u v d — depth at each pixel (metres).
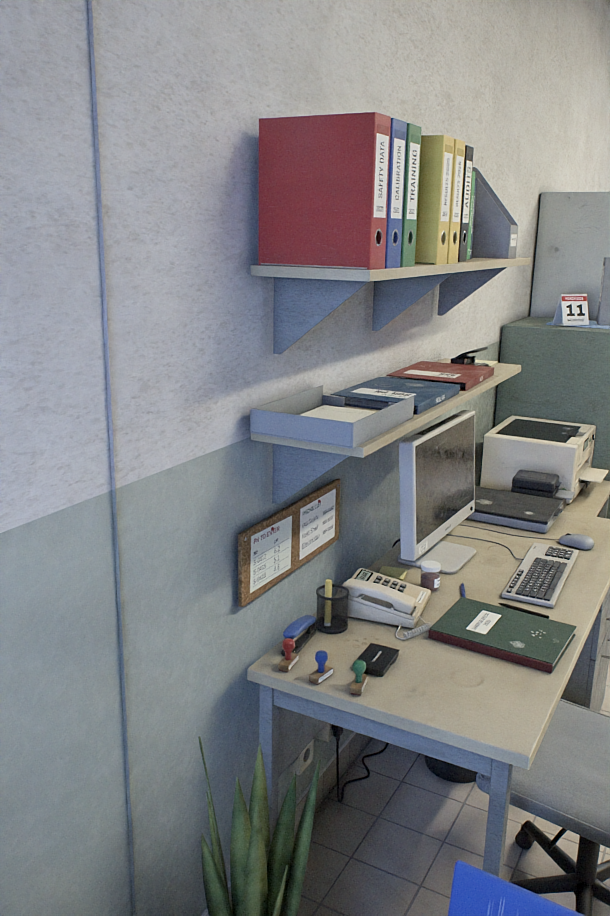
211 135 1.544
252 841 1.460
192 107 1.482
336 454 1.819
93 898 1.558
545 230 3.830
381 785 2.570
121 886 1.634
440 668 1.847
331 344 2.119
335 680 1.790
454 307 2.957
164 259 1.474
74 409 1.327
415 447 2.176
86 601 1.419
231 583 1.845
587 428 3.335
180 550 1.649
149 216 1.421
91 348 1.341
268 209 1.668
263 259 1.701
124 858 1.630
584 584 2.307
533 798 1.852
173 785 1.751
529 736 1.603
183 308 1.544
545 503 2.856
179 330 1.542
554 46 3.675
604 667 2.832
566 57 3.901
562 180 4.199
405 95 2.308
